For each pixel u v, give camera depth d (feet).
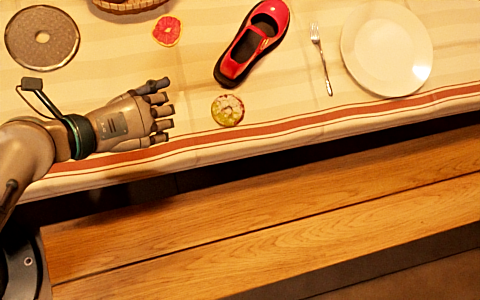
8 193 1.724
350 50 3.821
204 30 3.617
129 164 3.283
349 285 6.052
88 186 3.554
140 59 3.460
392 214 4.754
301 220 4.531
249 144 3.514
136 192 5.673
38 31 3.333
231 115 3.481
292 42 3.766
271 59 3.696
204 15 3.641
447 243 6.470
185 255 4.225
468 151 5.096
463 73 4.077
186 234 4.262
